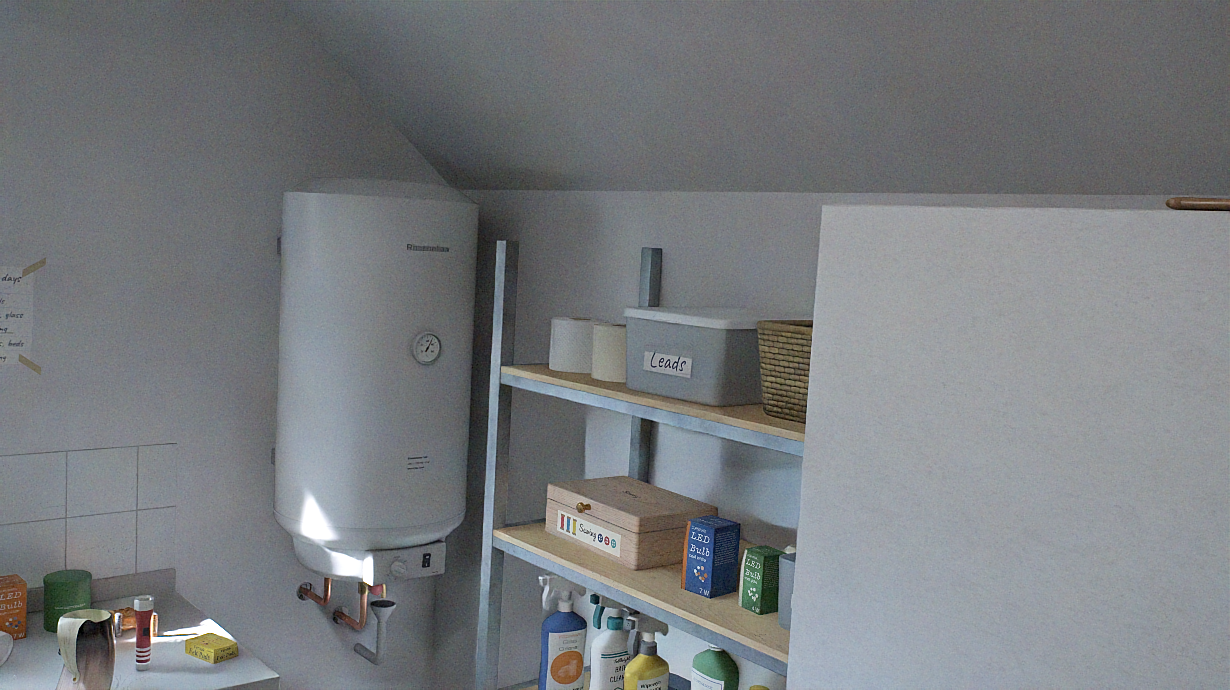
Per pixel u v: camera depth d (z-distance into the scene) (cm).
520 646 282.5
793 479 211.7
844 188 200.0
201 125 259.0
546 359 271.7
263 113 267.9
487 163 276.9
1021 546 109.9
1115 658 102.9
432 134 281.4
